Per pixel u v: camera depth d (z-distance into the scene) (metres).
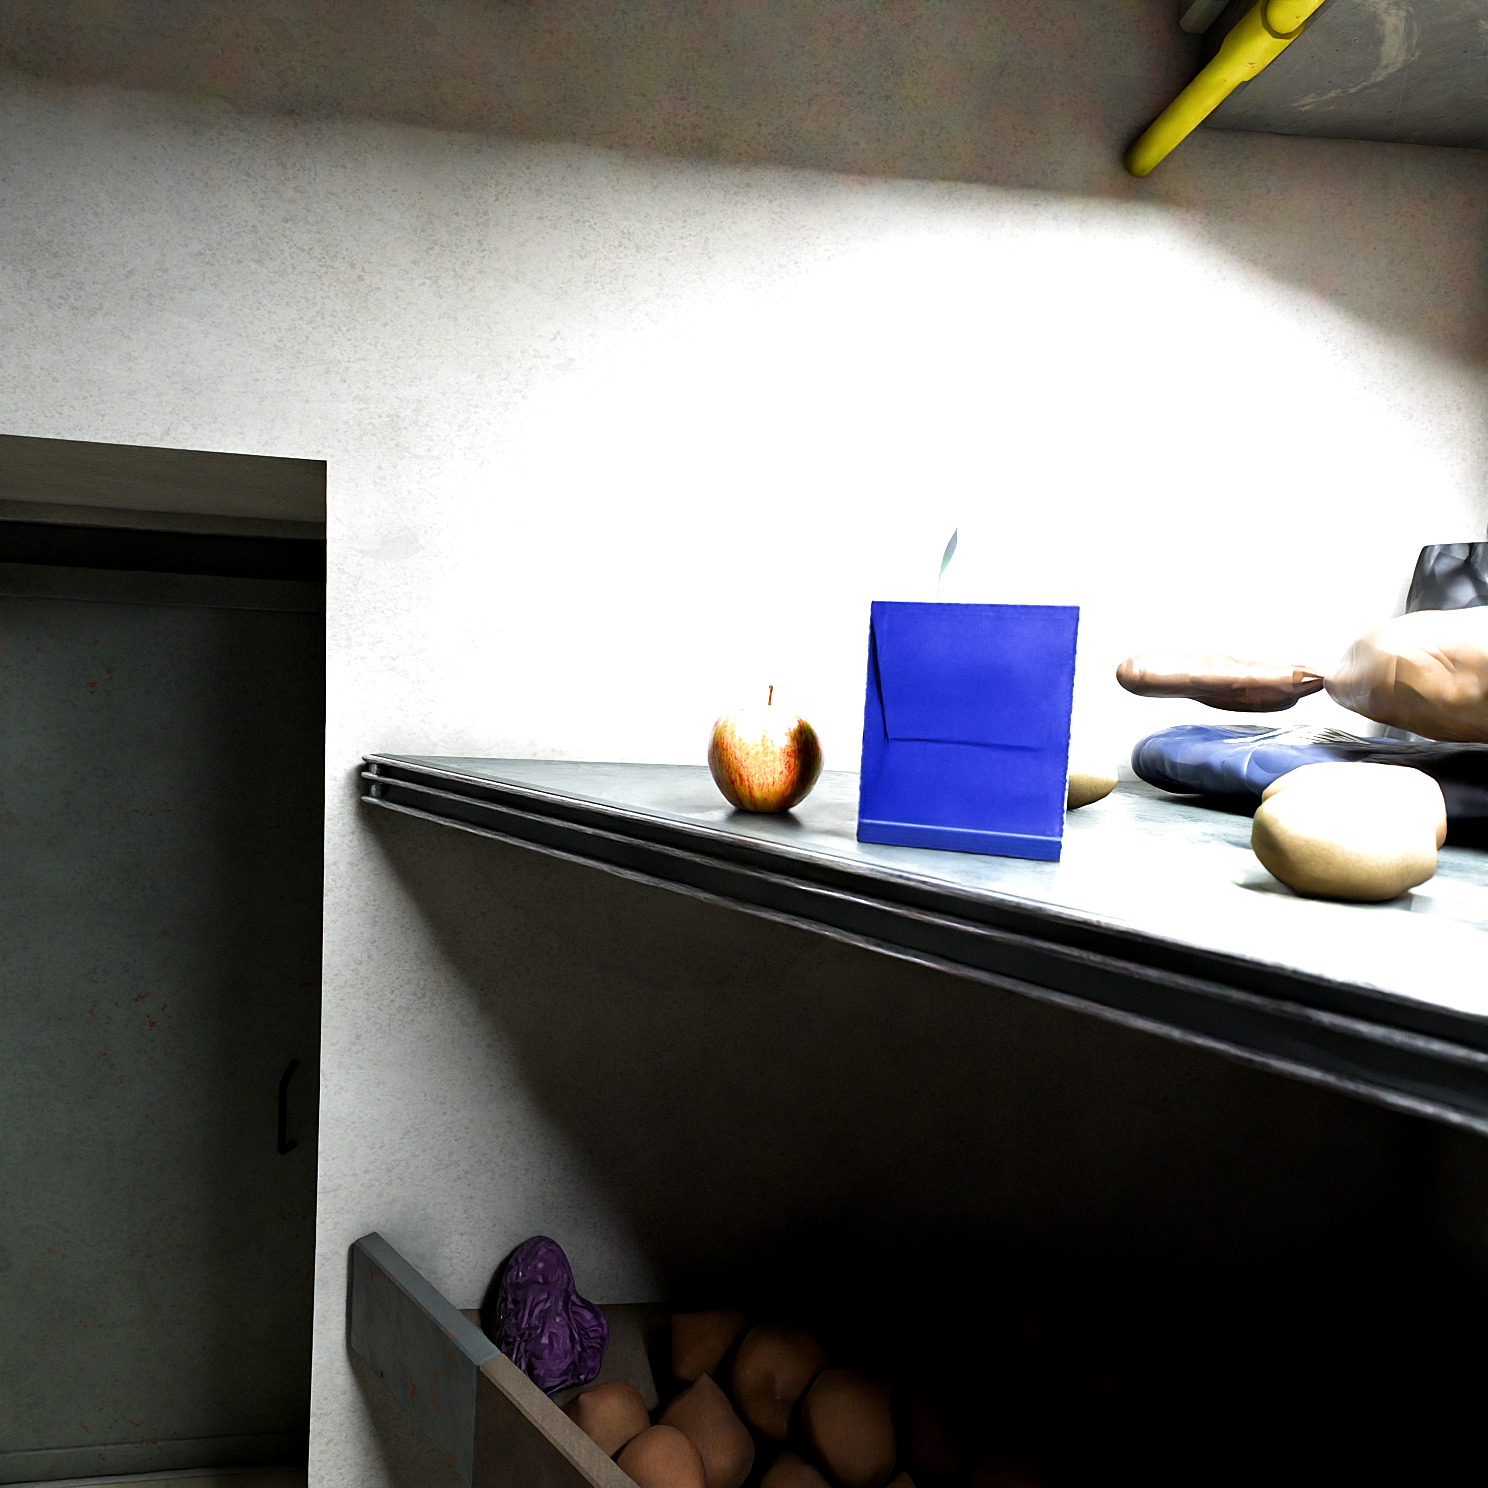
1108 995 0.369
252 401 0.769
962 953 0.412
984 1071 0.886
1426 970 0.323
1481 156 0.855
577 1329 0.777
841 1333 0.715
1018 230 0.819
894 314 0.815
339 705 0.797
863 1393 0.637
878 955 0.866
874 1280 0.894
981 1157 0.894
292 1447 1.295
